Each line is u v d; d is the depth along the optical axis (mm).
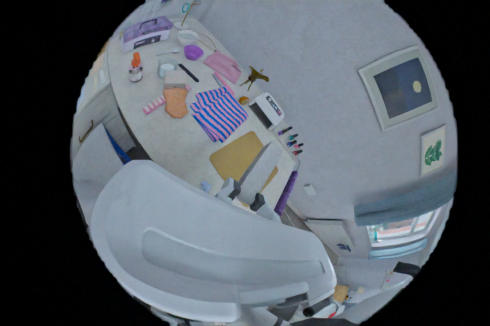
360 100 556
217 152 415
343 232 1304
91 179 139
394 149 580
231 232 64
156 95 310
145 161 55
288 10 405
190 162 348
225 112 464
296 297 57
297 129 885
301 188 1296
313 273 75
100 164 181
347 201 1079
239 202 419
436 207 292
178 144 336
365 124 617
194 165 354
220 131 425
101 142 191
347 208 1141
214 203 73
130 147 613
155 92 308
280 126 707
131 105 246
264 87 794
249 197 139
